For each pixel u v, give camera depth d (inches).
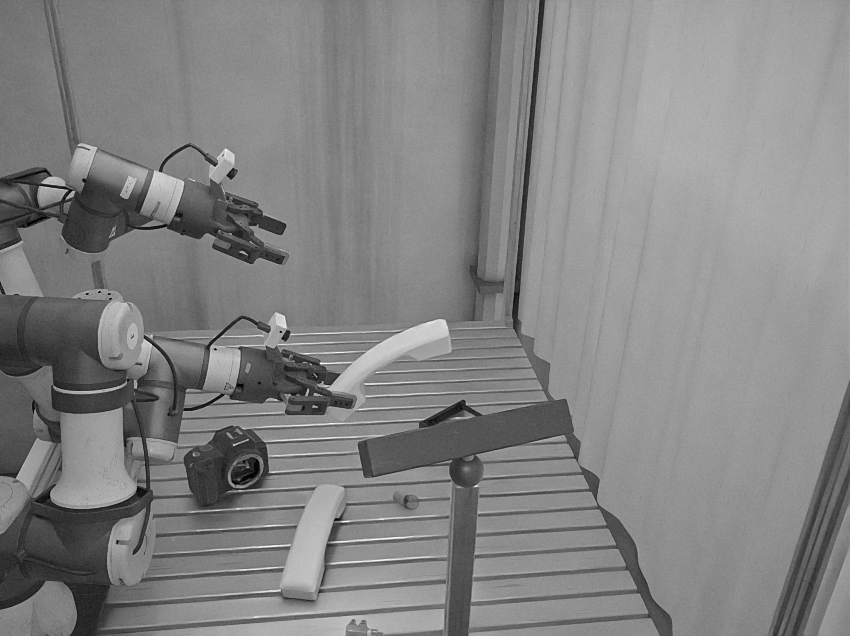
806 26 28.23
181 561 44.33
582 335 55.31
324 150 81.63
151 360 40.43
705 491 37.25
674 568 40.78
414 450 23.12
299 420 56.80
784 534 30.49
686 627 38.93
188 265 85.31
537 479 51.63
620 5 45.77
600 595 43.41
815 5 27.75
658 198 40.13
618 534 60.47
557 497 50.09
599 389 49.82
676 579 40.80
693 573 38.17
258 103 78.57
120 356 33.03
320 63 77.64
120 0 72.67
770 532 31.15
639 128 42.32
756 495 33.53
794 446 29.30
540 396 60.52
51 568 33.82
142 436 35.72
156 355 40.54
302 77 78.01
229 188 82.08
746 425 32.86
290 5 74.86
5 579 35.15
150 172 41.42
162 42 74.79
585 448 52.23
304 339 67.45
